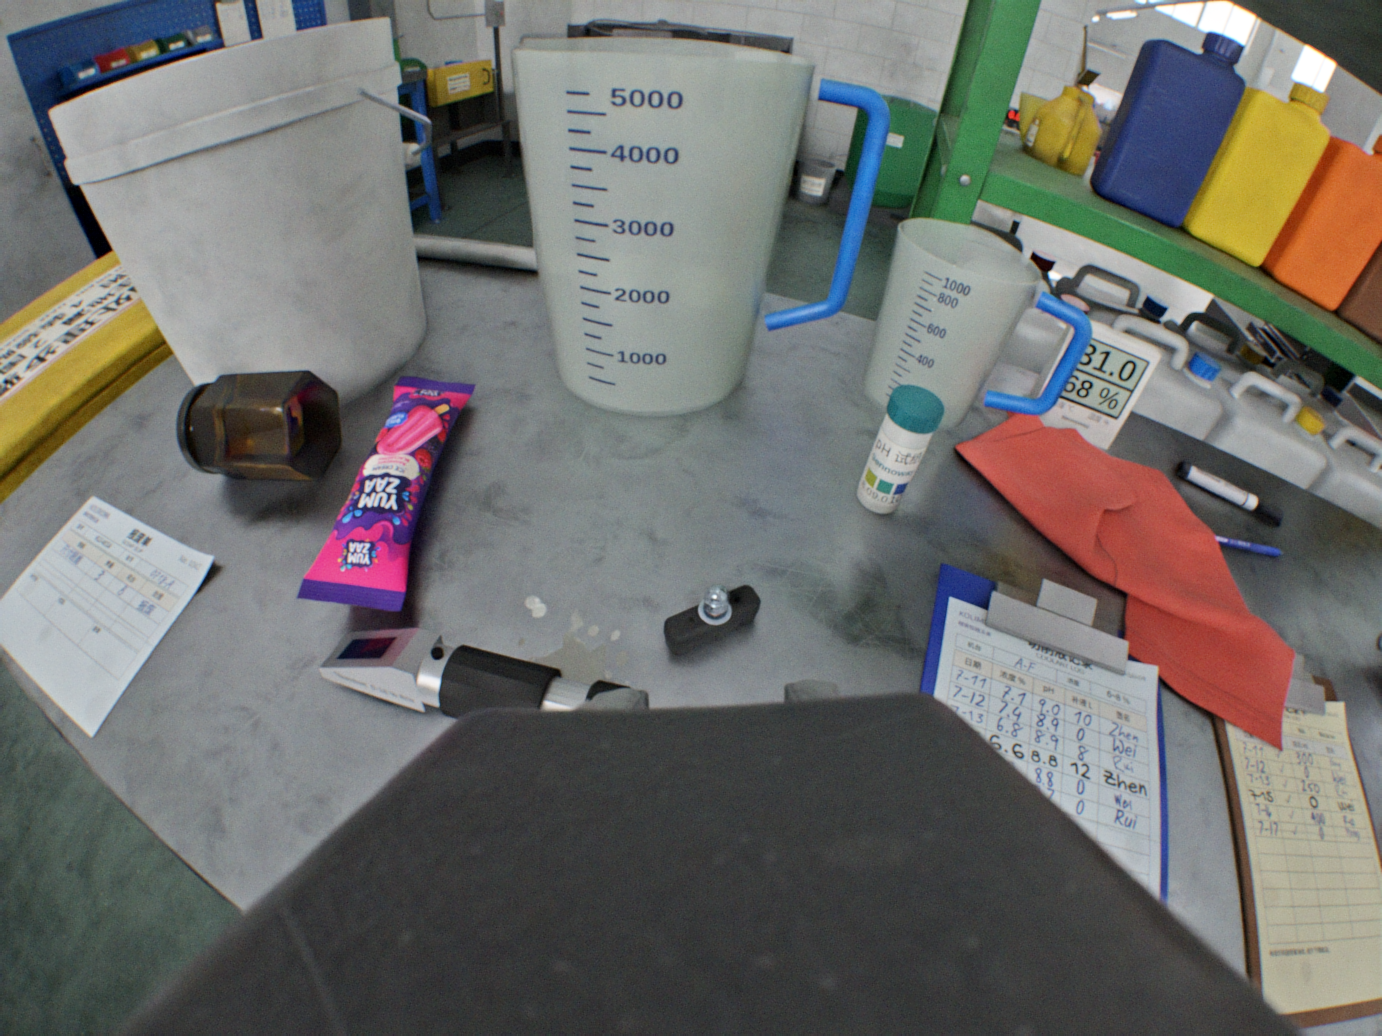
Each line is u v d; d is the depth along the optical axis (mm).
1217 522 399
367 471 296
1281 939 179
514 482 345
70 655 217
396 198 340
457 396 369
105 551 267
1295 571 371
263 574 278
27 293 1047
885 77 3089
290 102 219
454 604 283
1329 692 285
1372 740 261
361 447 353
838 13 2856
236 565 279
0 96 693
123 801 180
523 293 508
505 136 3116
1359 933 172
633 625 288
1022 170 459
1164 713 275
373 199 313
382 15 2055
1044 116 506
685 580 310
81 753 187
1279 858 209
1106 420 425
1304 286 408
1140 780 244
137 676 222
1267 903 193
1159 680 287
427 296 497
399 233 358
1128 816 231
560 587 298
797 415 416
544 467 356
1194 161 384
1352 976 156
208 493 311
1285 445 529
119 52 1106
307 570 284
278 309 297
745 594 283
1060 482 386
